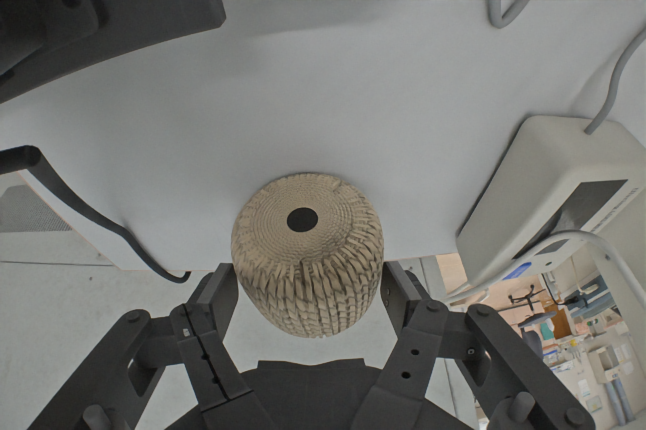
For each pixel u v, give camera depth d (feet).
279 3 0.282
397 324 0.365
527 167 0.414
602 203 0.398
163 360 0.272
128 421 0.196
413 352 0.229
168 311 1.249
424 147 0.472
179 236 0.630
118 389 0.194
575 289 2.785
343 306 0.368
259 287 0.351
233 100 0.376
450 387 1.030
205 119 0.395
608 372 10.627
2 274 1.293
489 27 0.308
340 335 1.198
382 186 0.544
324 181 0.447
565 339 11.688
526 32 0.310
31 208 1.682
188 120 0.392
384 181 0.533
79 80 0.309
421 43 0.329
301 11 0.292
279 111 0.399
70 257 1.417
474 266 0.607
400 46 0.332
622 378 10.812
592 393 10.697
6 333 1.053
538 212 0.400
